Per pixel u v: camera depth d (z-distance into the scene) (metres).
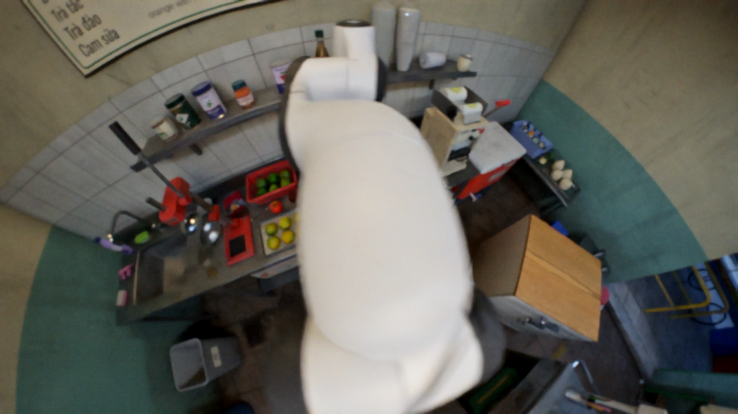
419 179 0.086
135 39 0.216
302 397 0.075
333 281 0.063
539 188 1.994
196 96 0.400
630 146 0.946
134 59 0.252
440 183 0.099
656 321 1.156
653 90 0.645
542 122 1.653
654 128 0.731
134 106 0.334
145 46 0.252
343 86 0.249
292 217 0.859
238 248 0.726
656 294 1.358
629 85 0.787
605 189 1.257
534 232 1.005
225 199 0.833
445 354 0.098
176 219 0.401
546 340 1.270
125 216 0.545
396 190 0.077
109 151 0.345
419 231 0.070
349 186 0.078
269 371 0.083
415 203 0.077
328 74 0.236
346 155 0.088
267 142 0.818
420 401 0.087
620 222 1.178
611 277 1.330
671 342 0.963
